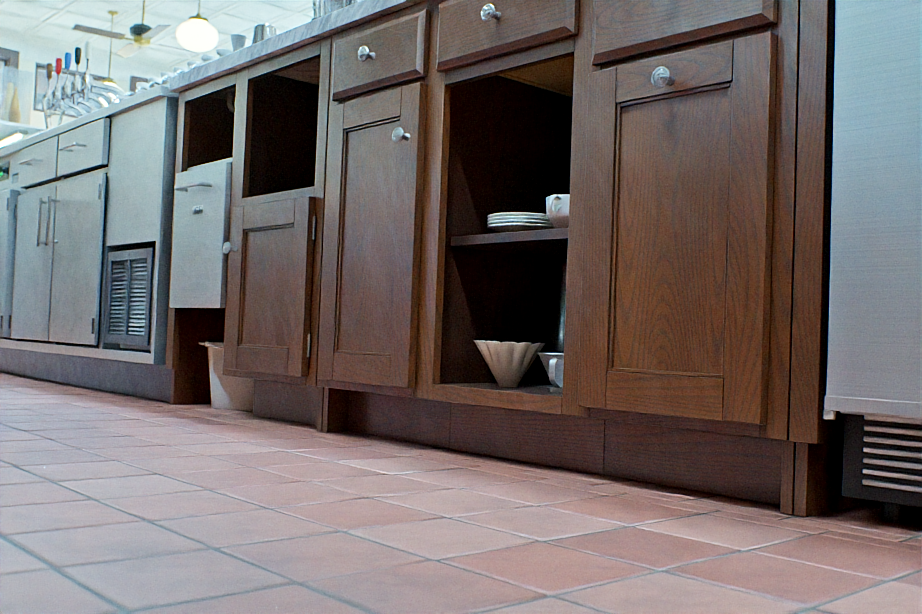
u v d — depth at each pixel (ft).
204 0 32.045
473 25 5.647
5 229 11.734
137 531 3.315
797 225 4.112
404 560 3.058
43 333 10.750
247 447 5.801
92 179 9.858
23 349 11.462
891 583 2.964
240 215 7.627
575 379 5.011
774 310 4.175
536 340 6.597
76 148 10.234
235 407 8.328
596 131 4.899
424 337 5.947
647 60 4.677
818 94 4.066
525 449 5.594
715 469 4.637
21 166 11.623
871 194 3.853
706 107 4.444
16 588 2.544
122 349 9.672
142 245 9.907
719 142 4.382
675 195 4.551
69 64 13.065
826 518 4.094
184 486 4.290
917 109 3.729
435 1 6.026
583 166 5.040
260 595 2.594
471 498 4.274
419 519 3.750
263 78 7.962
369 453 5.737
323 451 5.748
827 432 4.213
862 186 3.883
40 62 37.487
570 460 5.332
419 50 6.032
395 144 6.203
